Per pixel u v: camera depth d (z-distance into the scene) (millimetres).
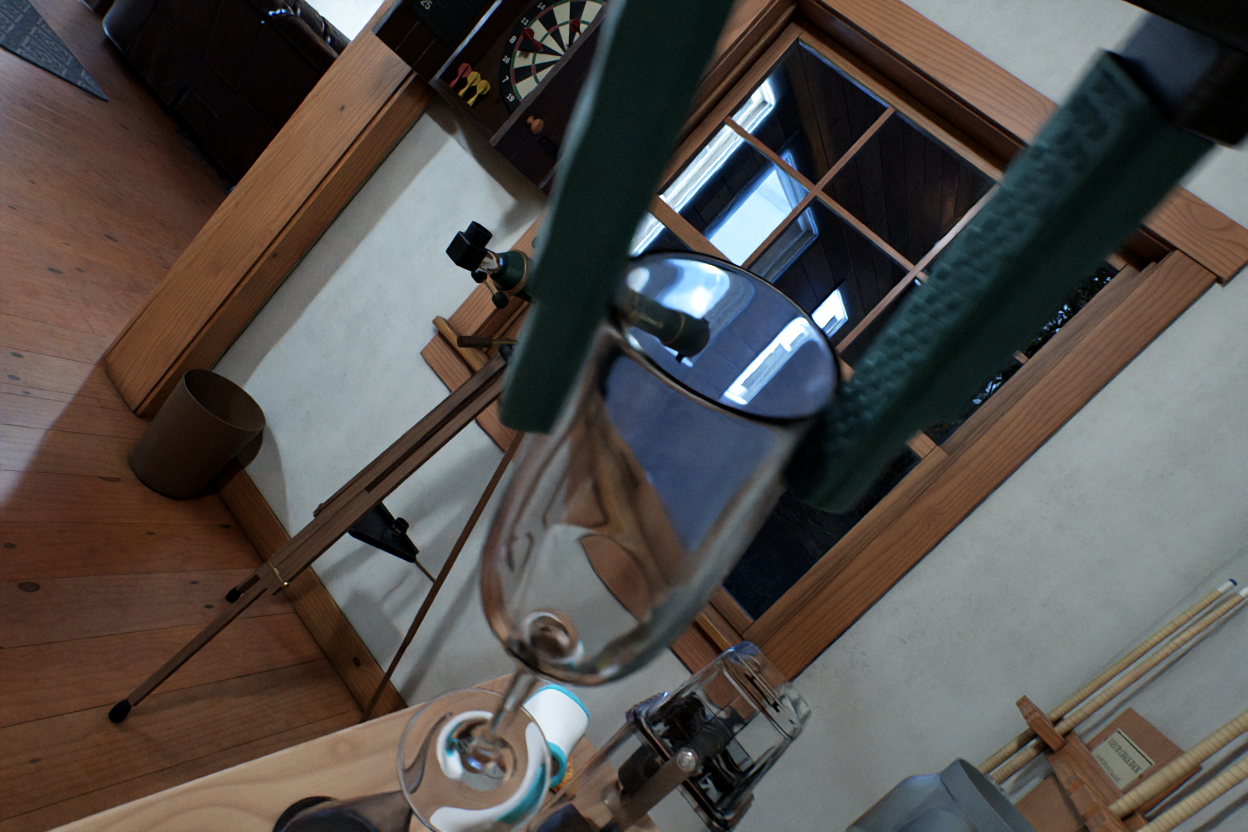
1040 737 1300
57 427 2123
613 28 106
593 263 132
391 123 2274
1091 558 1613
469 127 2288
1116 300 1707
